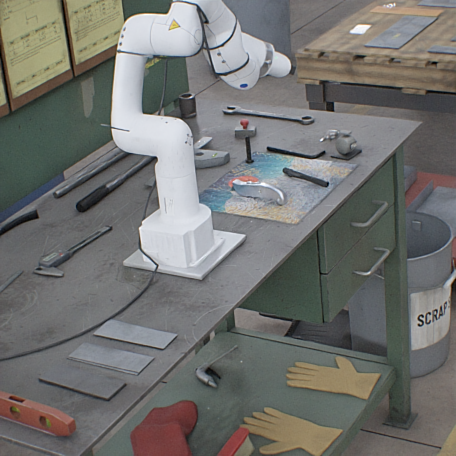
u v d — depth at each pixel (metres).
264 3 5.992
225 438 2.927
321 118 2.969
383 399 3.356
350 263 2.713
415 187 4.160
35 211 2.566
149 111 3.049
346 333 3.702
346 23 4.820
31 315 2.170
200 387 3.154
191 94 3.066
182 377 3.209
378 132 2.841
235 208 2.514
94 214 2.563
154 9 2.998
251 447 2.862
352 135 2.840
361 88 4.502
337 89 4.559
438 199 4.044
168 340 2.030
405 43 4.480
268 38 6.091
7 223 2.568
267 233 2.388
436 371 3.459
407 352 3.148
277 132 2.908
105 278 2.278
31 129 2.628
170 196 2.249
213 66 2.225
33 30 2.541
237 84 2.383
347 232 2.669
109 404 1.871
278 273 2.665
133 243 2.409
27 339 2.089
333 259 2.619
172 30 2.175
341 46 4.527
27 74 2.547
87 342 2.059
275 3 6.035
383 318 3.353
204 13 2.209
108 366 1.975
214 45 2.287
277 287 2.684
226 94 5.977
